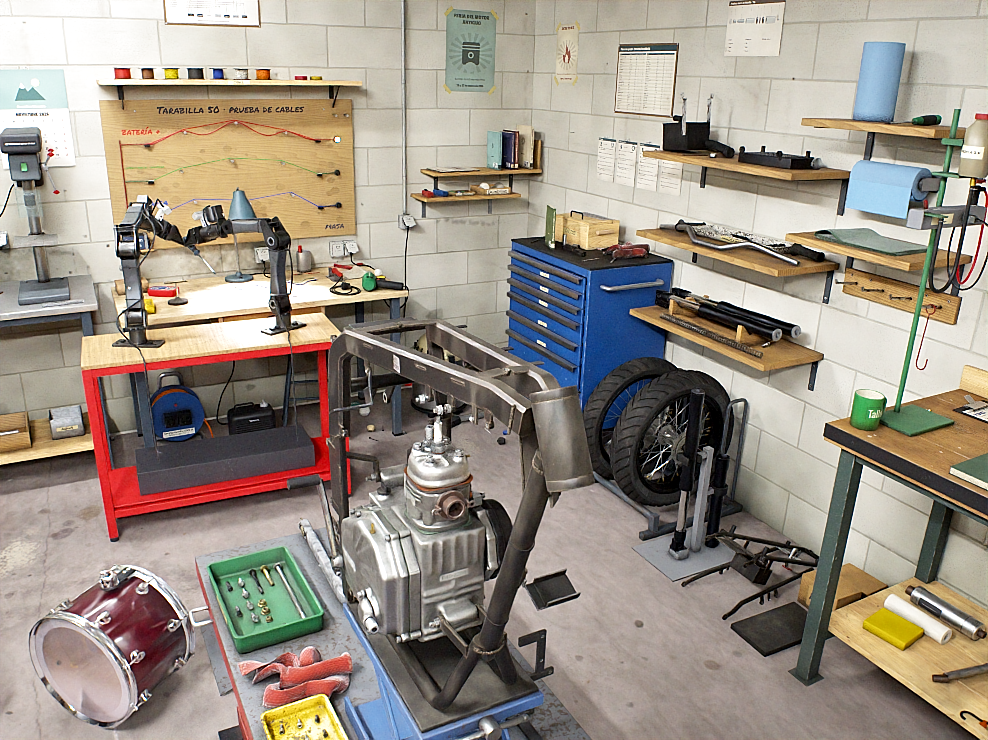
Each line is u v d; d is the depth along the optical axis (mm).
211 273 4061
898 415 2281
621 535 3316
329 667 1687
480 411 4504
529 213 4802
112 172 3676
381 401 4605
